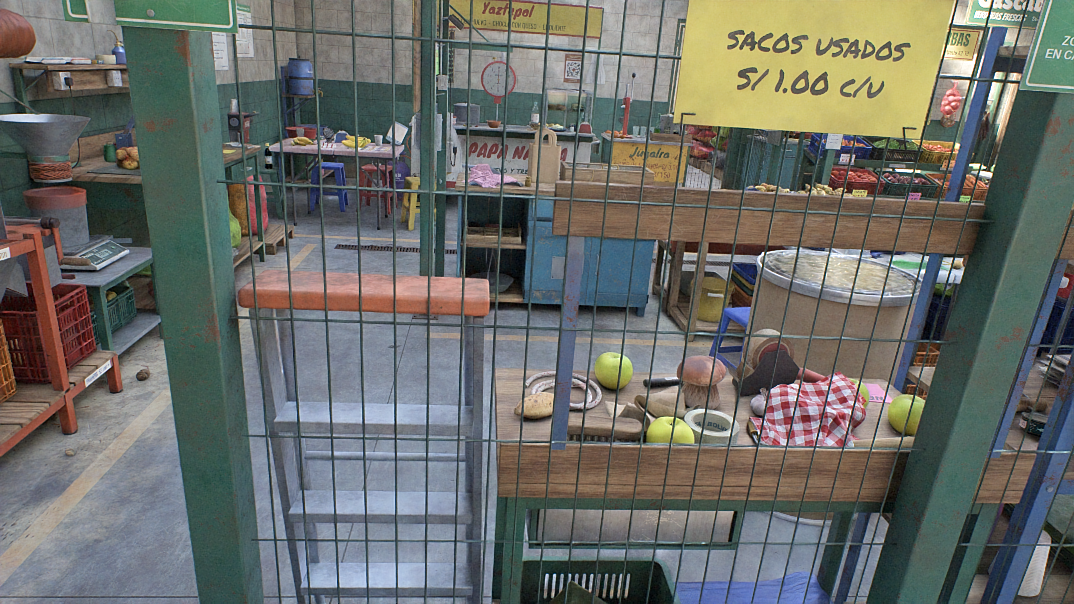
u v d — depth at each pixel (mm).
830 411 1371
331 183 8279
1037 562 1457
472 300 1010
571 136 7106
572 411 1450
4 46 2837
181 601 1957
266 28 856
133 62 821
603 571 1740
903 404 1428
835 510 1285
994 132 9103
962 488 1136
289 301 988
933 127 9021
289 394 1203
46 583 1987
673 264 4487
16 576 2005
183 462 1015
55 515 2269
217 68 5750
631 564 1739
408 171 7489
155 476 2507
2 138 3219
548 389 1541
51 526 2217
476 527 1338
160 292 922
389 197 6873
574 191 985
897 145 7056
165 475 2517
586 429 1295
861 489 1245
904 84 925
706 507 1261
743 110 922
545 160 4316
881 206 1026
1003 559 1354
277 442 1176
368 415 1168
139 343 3588
